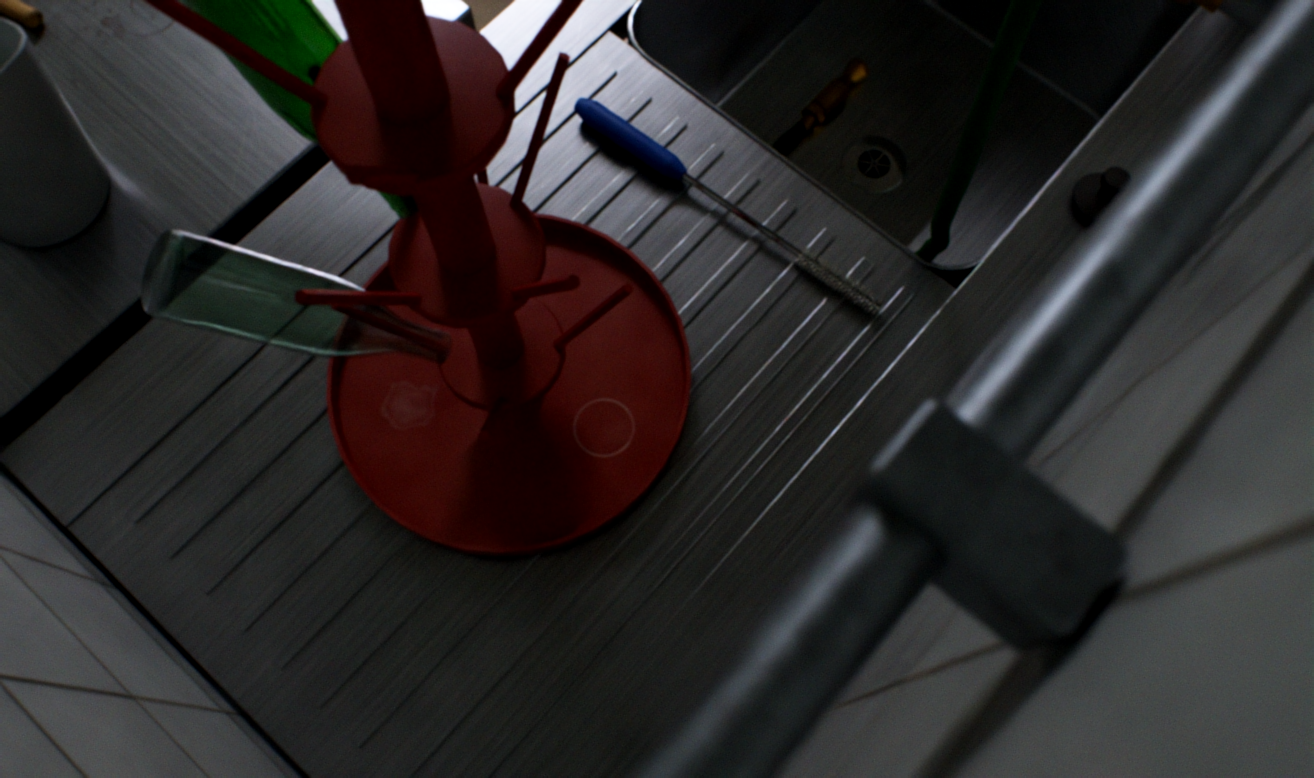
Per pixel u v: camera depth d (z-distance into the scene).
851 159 1.373
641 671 0.841
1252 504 0.175
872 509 0.221
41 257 0.978
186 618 0.854
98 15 1.067
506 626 0.854
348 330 0.921
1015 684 0.229
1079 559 0.209
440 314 0.676
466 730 0.828
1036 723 0.193
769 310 0.948
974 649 0.303
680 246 0.965
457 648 0.848
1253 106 0.250
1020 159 1.376
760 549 0.874
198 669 0.854
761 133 1.385
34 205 0.922
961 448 0.216
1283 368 0.225
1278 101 0.251
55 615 0.682
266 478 0.893
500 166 0.991
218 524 0.880
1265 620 0.135
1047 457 0.509
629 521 0.881
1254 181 0.618
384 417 0.902
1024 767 0.179
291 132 1.024
